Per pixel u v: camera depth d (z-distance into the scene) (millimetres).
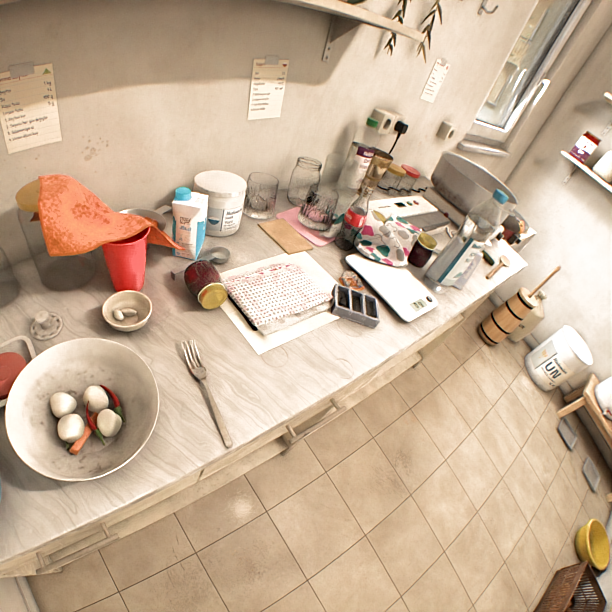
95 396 487
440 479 1317
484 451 1375
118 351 496
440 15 386
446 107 723
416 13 407
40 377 497
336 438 1416
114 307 597
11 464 478
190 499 1202
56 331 587
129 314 592
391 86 611
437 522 1225
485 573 1094
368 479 1328
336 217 779
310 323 607
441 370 1603
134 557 1196
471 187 705
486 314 1857
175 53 427
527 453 1361
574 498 1212
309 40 457
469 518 1221
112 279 604
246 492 1312
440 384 1560
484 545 1155
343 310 598
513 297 1437
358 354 578
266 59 482
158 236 569
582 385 1403
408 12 404
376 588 1116
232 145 663
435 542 1184
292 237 726
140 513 1177
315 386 545
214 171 660
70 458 471
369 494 1298
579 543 1046
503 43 490
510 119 921
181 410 522
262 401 531
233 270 667
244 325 599
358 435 1423
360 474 1339
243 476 1342
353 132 738
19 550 422
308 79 550
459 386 1557
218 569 1177
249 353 572
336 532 1230
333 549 1199
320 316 616
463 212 806
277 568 1174
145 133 559
